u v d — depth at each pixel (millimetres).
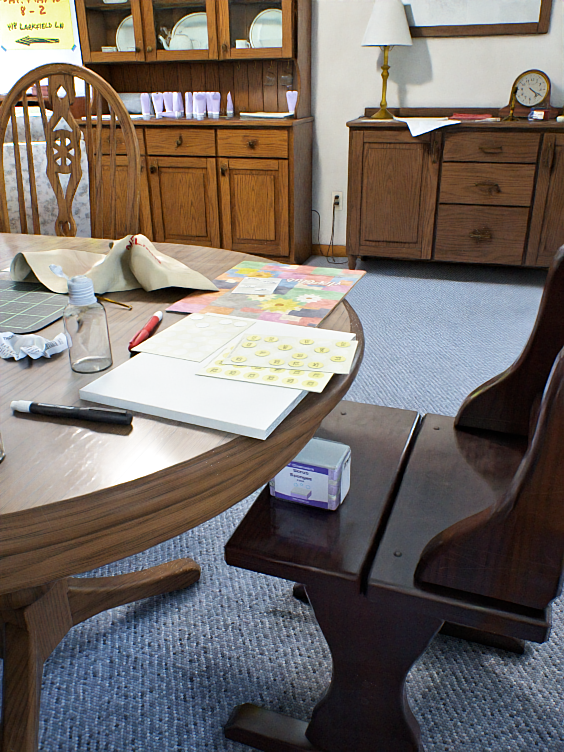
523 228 3378
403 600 832
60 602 1240
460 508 977
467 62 3562
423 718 1185
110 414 655
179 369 758
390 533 926
